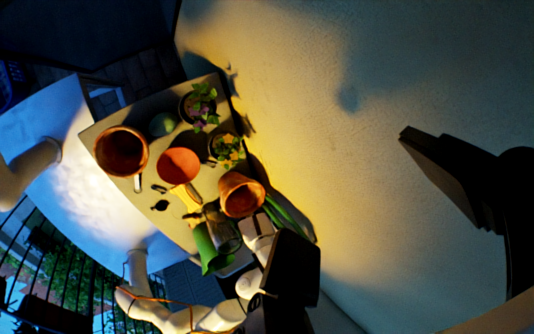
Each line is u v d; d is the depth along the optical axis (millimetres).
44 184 295
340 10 106
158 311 390
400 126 129
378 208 203
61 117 284
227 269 1006
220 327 304
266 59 238
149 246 678
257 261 368
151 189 427
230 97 464
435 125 99
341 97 171
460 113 77
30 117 203
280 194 533
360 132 174
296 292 61
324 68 166
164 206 461
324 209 338
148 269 726
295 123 273
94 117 374
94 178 427
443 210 118
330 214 326
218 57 384
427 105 98
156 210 462
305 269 74
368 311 398
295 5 135
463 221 99
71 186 374
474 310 80
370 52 113
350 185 234
